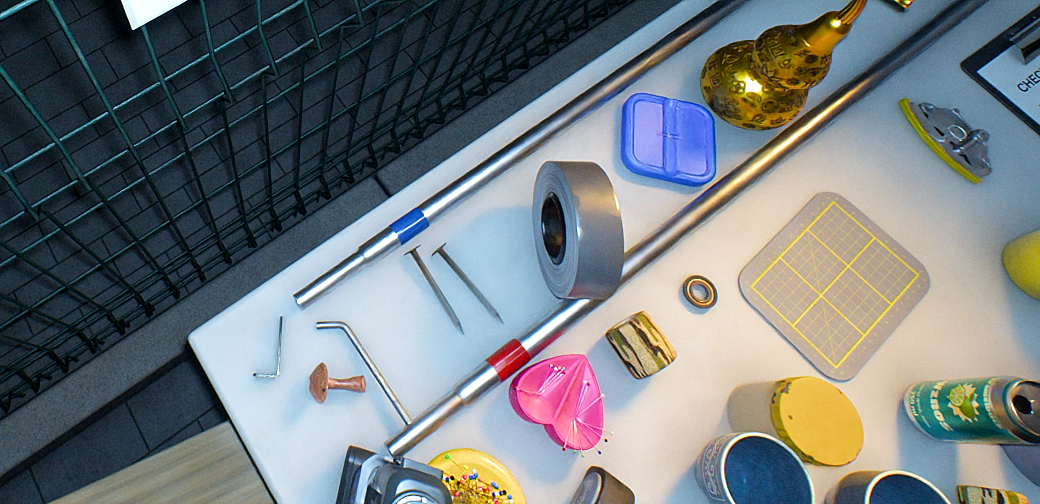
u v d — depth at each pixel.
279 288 0.840
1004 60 0.947
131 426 1.425
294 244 1.472
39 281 1.558
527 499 0.739
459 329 0.812
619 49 0.973
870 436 0.758
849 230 0.853
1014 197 0.869
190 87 1.762
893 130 0.911
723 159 0.899
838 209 0.864
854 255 0.839
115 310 1.527
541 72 1.638
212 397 1.446
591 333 0.810
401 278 0.842
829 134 0.911
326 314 0.826
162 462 0.878
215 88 1.759
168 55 1.804
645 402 0.777
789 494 0.689
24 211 0.713
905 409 0.759
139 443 1.411
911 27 0.977
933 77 0.943
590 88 0.928
